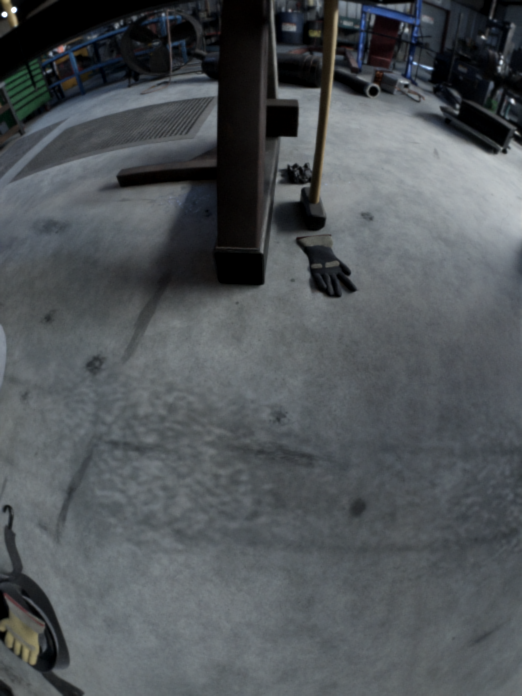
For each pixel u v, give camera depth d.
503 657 0.220
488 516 0.458
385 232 0.840
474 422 0.562
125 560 0.469
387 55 2.192
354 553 0.466
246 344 0.680
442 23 2.389
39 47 0.354
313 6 2.862
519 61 0.864
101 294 0.774
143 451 0.577
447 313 0.698
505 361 0.624
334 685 0.308
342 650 0.360
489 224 0.883
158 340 0.695
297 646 0.376
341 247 0.810
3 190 1.286
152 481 0.548
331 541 0.482
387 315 0.700
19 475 0.543
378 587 0.426
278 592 0.440
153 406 0.621
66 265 0.845
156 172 0.974
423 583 0.414
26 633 0.256
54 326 0.735
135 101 1.769
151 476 0.553
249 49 0.389
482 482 0.497
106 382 0.651
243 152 0.527
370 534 0.481
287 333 0.688
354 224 0.857
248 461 0.563
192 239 0.849
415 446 0.553
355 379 0.630
